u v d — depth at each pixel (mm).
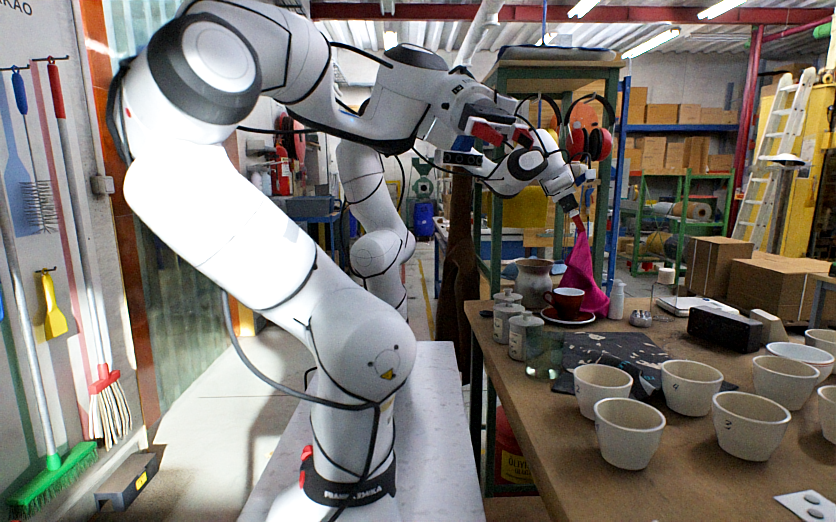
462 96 743
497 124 718
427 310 4374
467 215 1770
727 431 641
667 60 9015
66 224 1644
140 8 3796
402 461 867
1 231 1320
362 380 497
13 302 1417
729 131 9368
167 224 453
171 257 6269
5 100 1398
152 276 5864
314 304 586
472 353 1433
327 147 7462
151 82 432
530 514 1468
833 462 634
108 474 1866
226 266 480
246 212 476
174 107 439
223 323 4024
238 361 3213
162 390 2790
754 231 5748
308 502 618
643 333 1128
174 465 2074
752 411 682
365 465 568
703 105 9232
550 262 1379
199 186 452
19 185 1445
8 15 1413
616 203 3177
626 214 6376
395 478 643
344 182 1168
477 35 6054
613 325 1200
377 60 730
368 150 1165
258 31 532
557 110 1345
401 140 800
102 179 1791
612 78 1390
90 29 3812
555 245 1905
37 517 1497
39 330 1516
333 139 8123
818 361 870
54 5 1602
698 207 4717
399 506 751
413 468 847
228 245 470
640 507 551
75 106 1715
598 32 7784
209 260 476
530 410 775
